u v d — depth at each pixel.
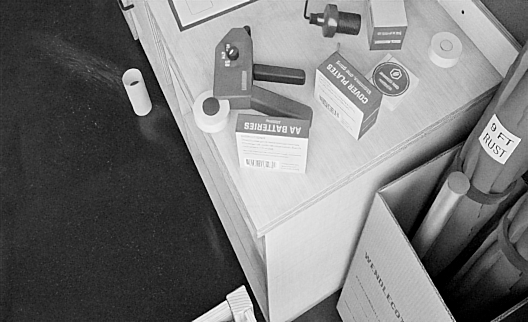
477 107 1.055
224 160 0.915
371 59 1.014
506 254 0.907
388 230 1.001
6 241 1.821
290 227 0.968
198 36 1.055
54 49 2.238
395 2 0.996
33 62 2.207
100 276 1.752
